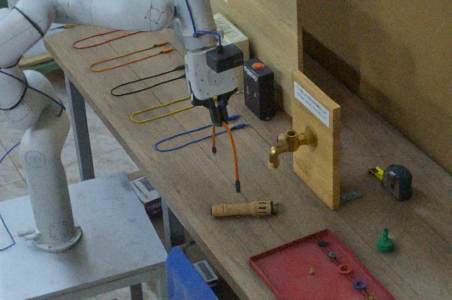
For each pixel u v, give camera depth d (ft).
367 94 9.452
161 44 10.484
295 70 9.014
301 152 8.487
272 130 9.218
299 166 8.598
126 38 10.657
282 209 8.336
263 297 7.548
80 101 11.082
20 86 8.225
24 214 9.337
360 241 7.978
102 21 7.748
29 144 8.401
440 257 7.783
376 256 7.832
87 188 9.595
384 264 7.757
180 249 8.208
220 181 8.671
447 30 8.059
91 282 8.595
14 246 8.992
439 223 8.095
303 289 7.572
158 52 10.398
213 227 8.204
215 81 7.945
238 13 9.728
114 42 10.605
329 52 9.862
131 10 7.634
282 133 9.021
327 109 7.867
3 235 9.117
